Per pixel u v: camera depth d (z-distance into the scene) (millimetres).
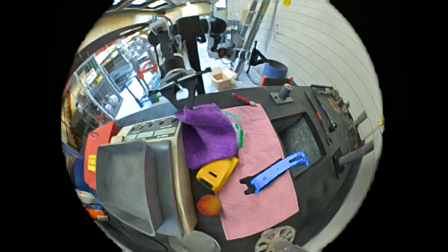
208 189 236
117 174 132
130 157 164
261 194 221
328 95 478
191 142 301
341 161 195
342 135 290
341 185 145
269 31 1131
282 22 750
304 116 395
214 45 461
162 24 103
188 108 209
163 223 97
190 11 4141
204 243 124
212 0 2573
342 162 186
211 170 226
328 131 313
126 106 1661
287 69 1083
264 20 1055
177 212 124
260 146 299
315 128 329
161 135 228
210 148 270
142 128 265
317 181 208
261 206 200
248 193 205
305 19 377
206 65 2294
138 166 155
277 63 1218
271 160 273
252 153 288
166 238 120
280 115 363
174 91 204
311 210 149
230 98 409
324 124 336
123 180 129
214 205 170
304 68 860
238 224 174
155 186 132
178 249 86
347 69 252
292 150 458
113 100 1430
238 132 297
